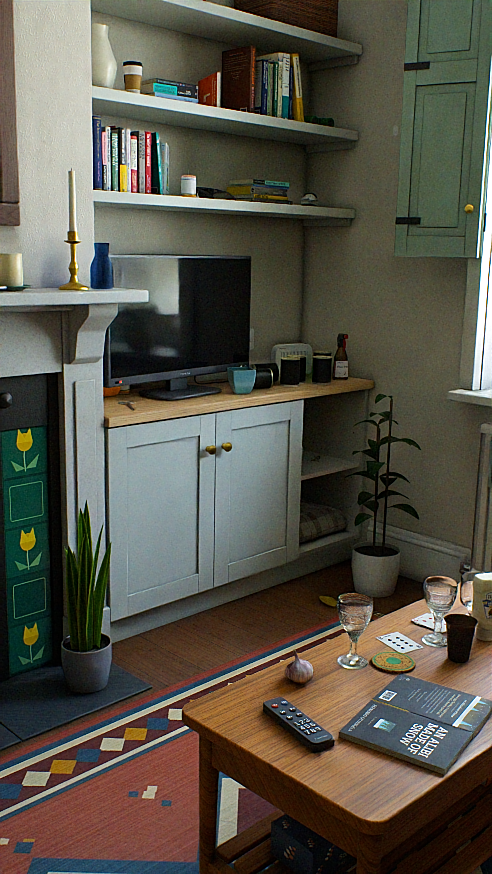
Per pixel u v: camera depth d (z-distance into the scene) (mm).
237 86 3142
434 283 3308
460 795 1550
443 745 1500
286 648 2884
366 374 3598
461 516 3357
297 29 3145
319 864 1602
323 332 3735
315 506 3712
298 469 3348
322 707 1642
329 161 3592
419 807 1381
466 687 1729
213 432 3004
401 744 1502
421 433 3440
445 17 2897
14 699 2519
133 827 1975
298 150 3628
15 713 2444
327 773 1434
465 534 3354
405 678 1730
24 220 2434
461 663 1830
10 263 2283
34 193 2442
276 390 3261
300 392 3264
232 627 3050
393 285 3444
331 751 1497
